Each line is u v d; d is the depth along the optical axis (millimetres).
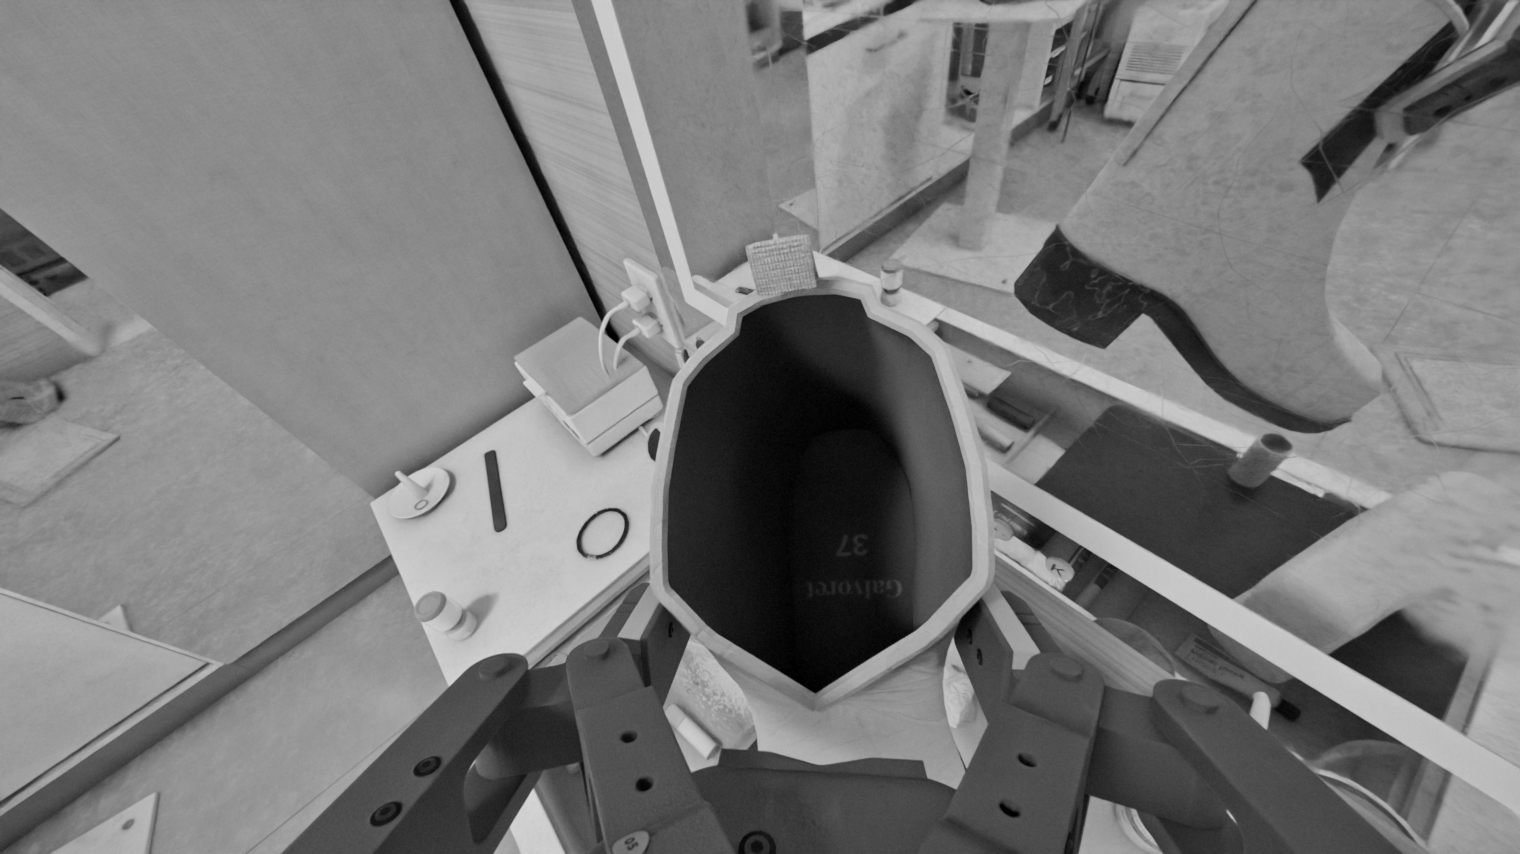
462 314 800
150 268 565
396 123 638
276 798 1299
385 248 694
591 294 982
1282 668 277
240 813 1290
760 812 71
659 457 126
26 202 493
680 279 554
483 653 639
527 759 100
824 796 73
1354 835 64
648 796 67
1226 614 284
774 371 176
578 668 101
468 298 794
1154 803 87
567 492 780
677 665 135
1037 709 86
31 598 1117
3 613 1100
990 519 107
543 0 499
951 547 136
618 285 834
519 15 551
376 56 598
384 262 701
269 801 1297
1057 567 366
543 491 789
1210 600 286
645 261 692
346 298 694
